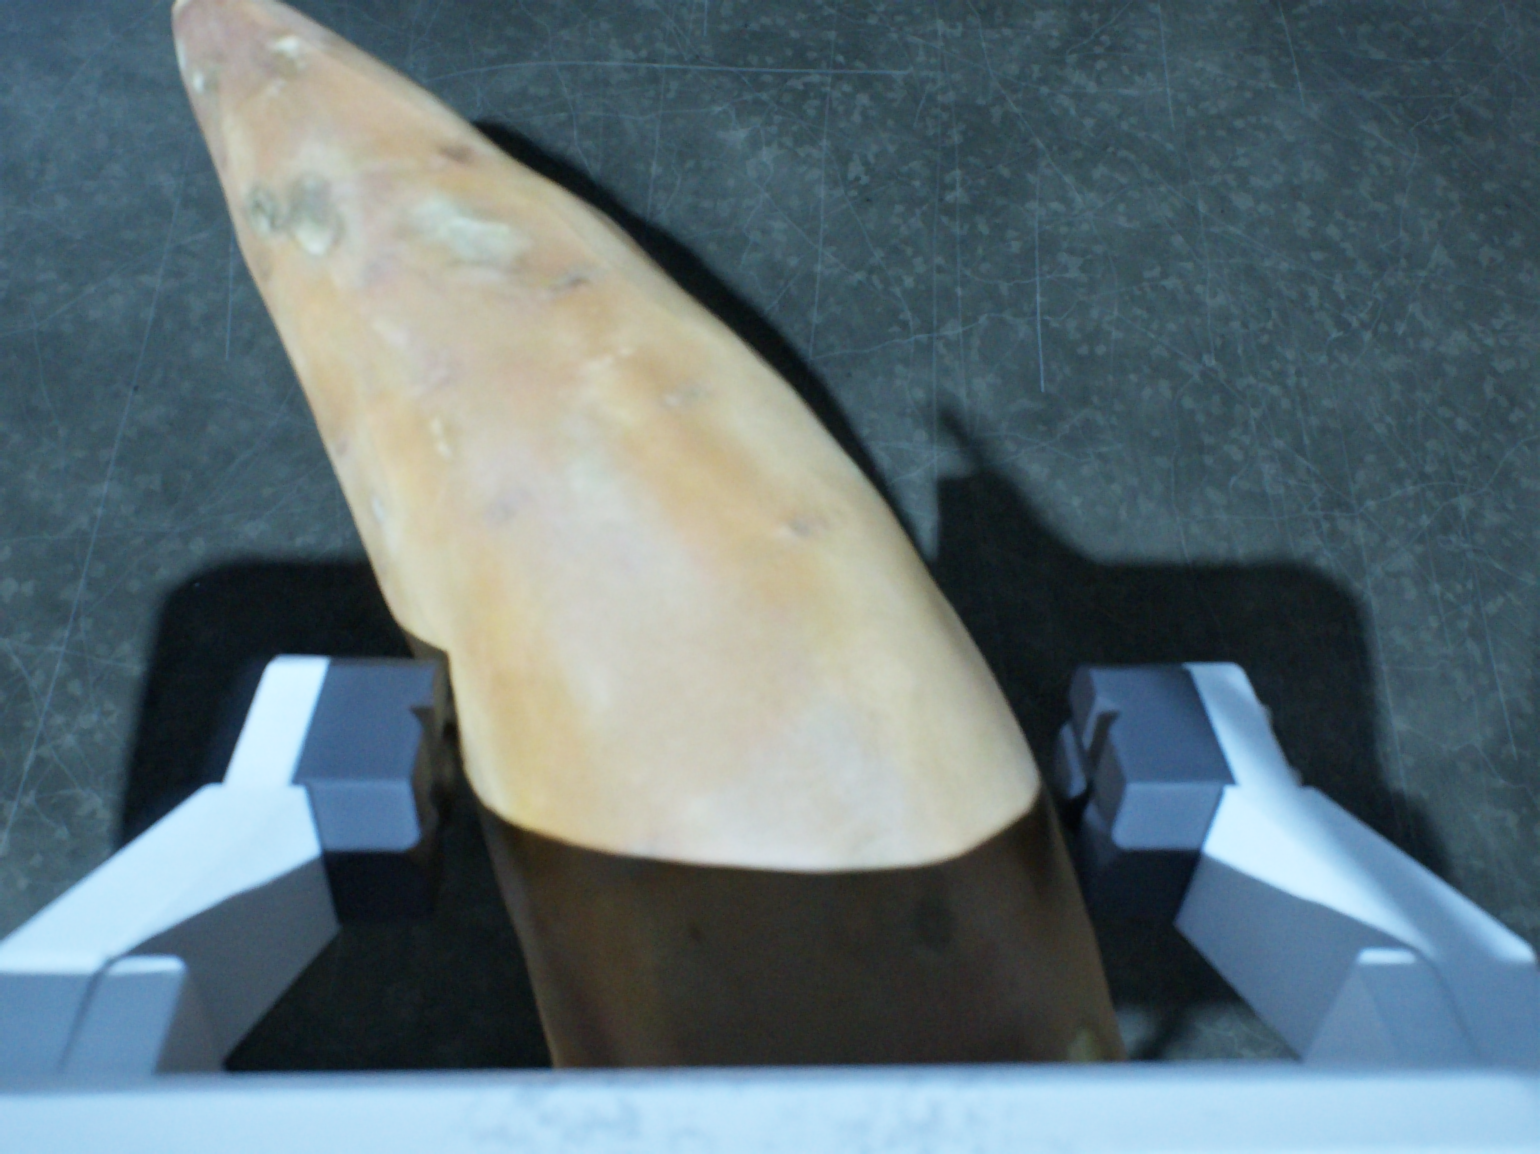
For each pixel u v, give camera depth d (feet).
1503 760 0.815
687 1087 0.261
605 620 0.384
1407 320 0.941
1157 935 0.749
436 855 0.393
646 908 0.368
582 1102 0.257
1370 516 0.873
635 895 0.369
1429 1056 0.301
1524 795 0.807
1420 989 0.314
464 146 0.436
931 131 0.961
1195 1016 0.733
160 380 0.816
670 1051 0.366
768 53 0.973
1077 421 0.877
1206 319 0.922
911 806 0.373
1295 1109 0.263
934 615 0.420
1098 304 0.916
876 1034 0.364
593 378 0.403
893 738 0.378
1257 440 0.887
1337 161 0.992
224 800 0.345
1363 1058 0.315
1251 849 0.366
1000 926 0.382
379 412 0.412
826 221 0.919
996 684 0.447
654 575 0.386
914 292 0.903
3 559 0.760
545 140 0.919
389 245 0.413
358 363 0.415
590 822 0.377
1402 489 0.884
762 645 0.381
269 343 0.834
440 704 0.396
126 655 0.747
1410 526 0.874
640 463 0.393
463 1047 0.686
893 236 0.920
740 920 0.364
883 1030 0.364
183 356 0.824
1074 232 0.939
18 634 0.745
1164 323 0.916
